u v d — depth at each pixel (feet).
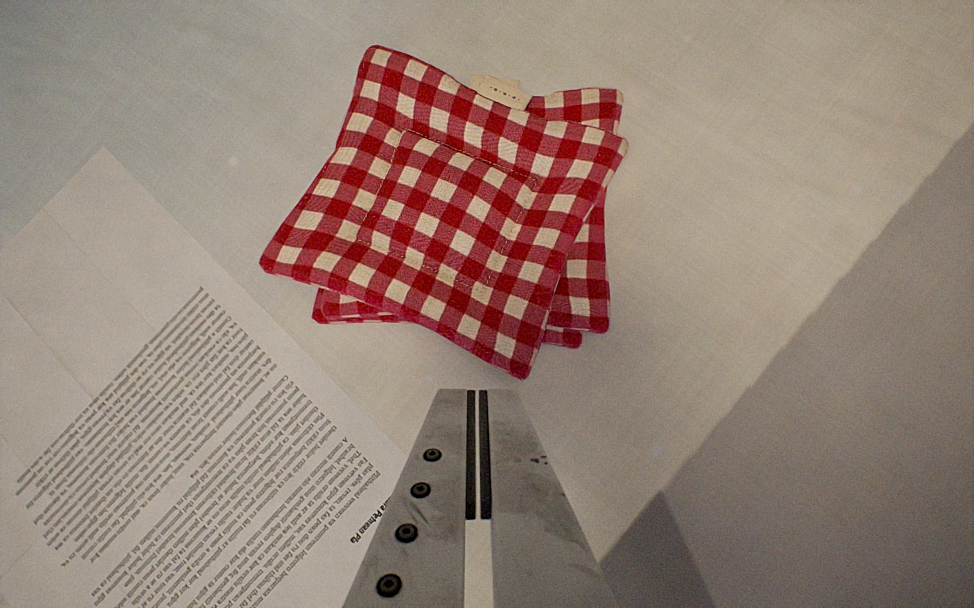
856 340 0.793
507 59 0.923
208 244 0.933
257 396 0.882
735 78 0.873
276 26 0.984
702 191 0.852
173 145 0.970
